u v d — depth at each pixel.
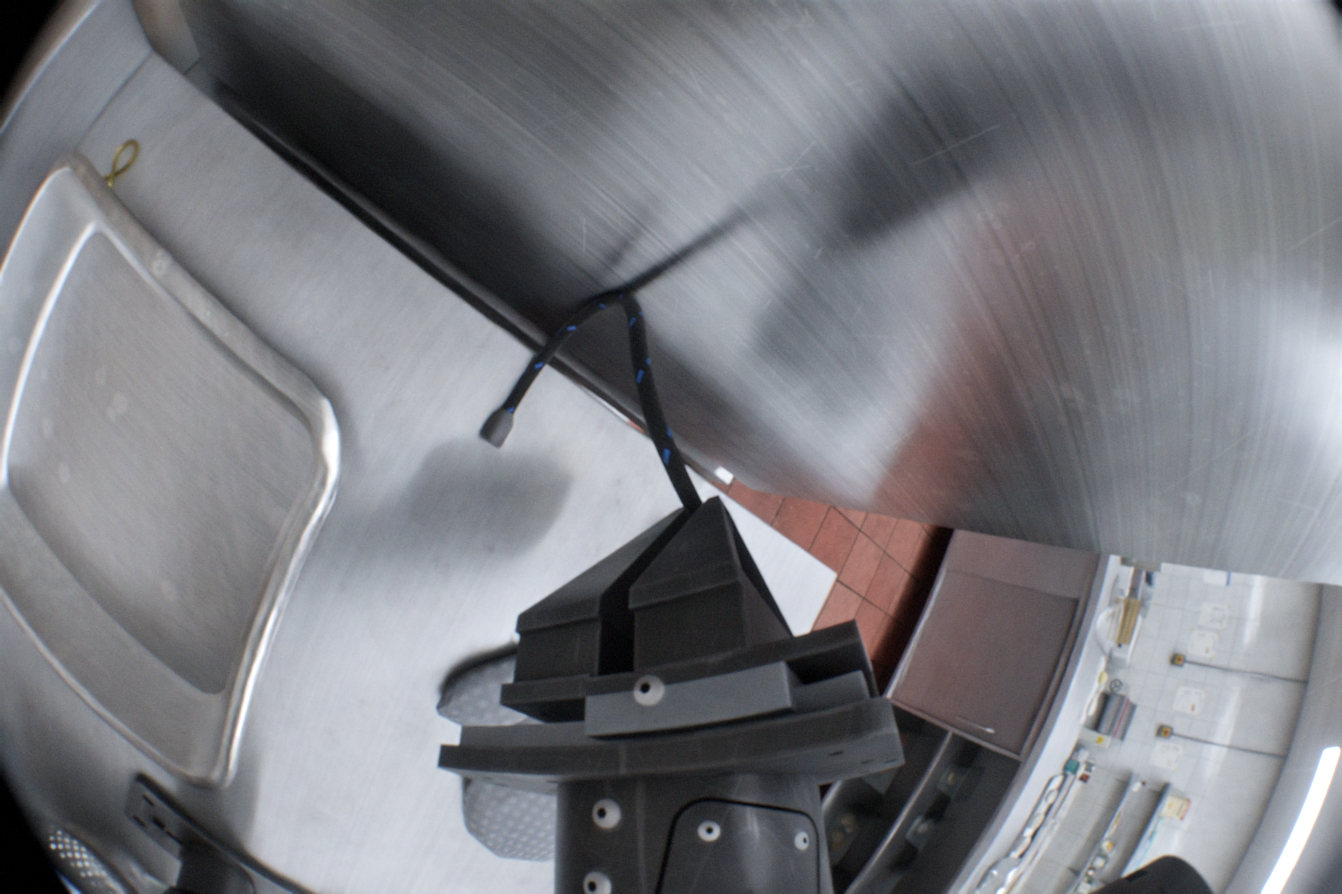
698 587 0.091
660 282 0.211
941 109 0.077
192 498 0.163
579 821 0.069
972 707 1.300
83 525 0.105
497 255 0.275
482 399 0.262
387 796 0.218
